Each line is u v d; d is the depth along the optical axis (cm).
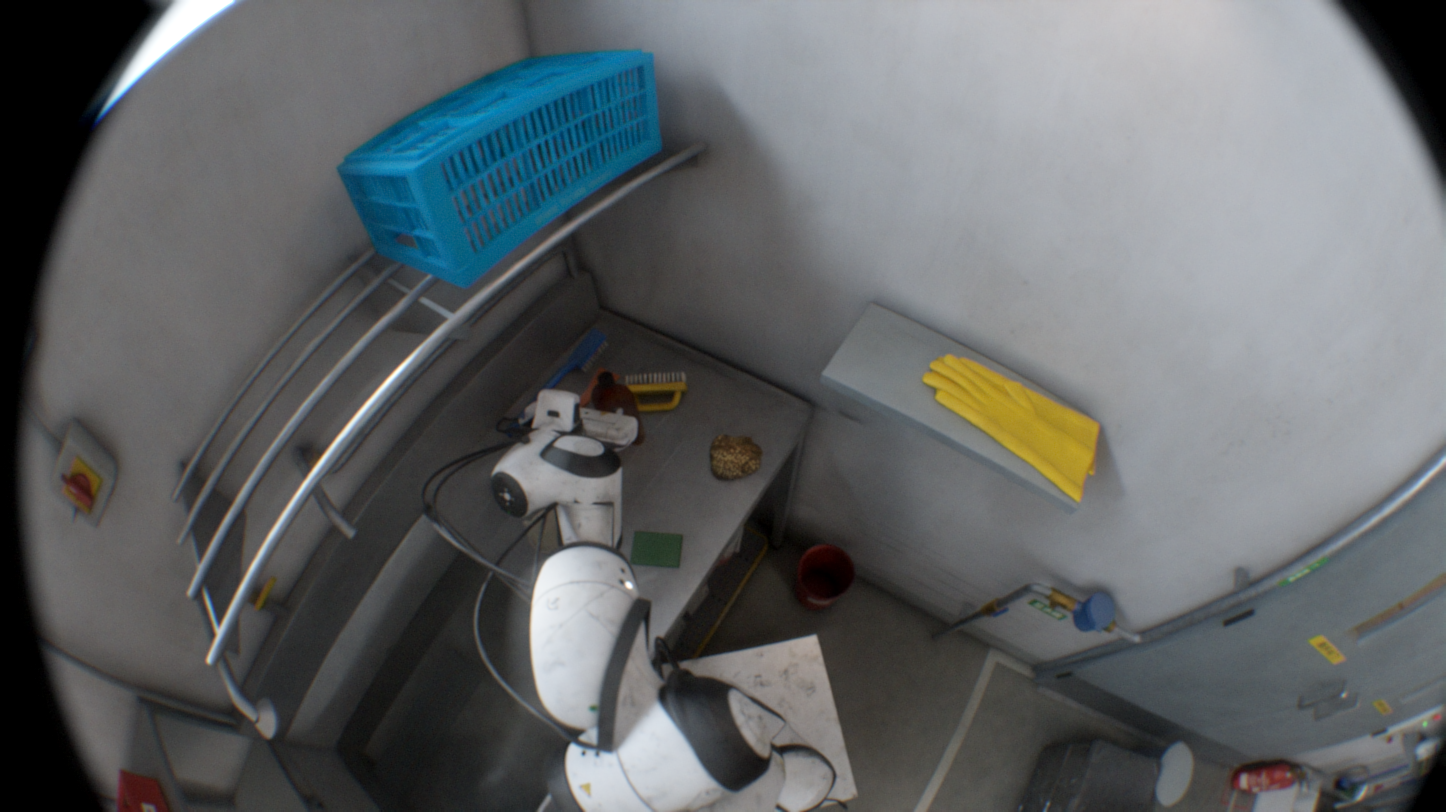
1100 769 105.6
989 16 31.9
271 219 37.7
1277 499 48.2
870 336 73.5
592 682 32.4
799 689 97.7
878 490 123.8
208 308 32.8
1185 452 58.9
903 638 165.6
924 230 62.1
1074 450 62.6
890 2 36.2
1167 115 28.0
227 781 40.2
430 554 100.6
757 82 54.5
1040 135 41.0
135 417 22.8
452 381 94.7
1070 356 62.9
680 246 91.7
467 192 39.7
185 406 33.4
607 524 63.4
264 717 32.3
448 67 50.4
